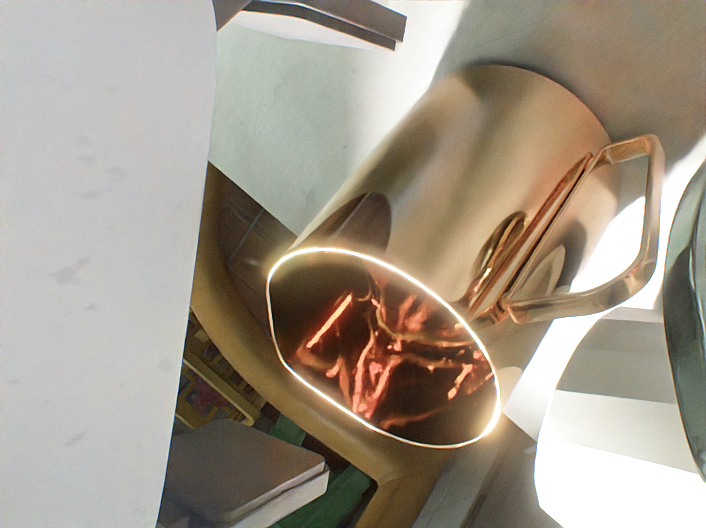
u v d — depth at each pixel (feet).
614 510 0.760
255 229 5.863
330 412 4.424
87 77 0.291
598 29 0.756
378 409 0.807
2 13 0.256
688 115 0.765
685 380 0.334
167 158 0.340
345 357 0.833
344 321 0.855
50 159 0.282
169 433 0.393
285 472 0.558
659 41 0.734
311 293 0.820
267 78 1.017
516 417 1.203
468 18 0.818
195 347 7.321
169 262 0.358
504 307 0.652
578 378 0.806
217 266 4.102
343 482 6.463
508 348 0.654
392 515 4.198
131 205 0.325
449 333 0.881
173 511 0.494
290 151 1.082
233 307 4.274
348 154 1.030
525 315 0.631
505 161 0.713
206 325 4.297
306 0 0.430
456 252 0.643
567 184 0.738
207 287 4.132
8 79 0.261
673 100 0.763
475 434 0.722
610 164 0.777
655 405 0.743
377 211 0.667
